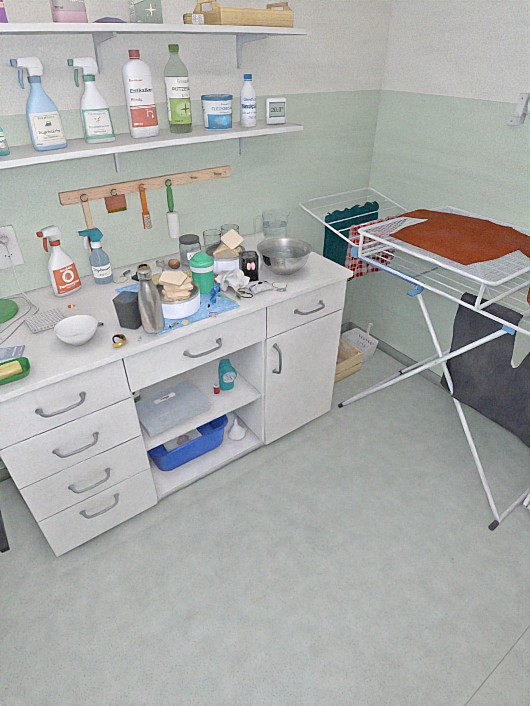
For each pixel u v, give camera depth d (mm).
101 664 1341
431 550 1660
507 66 1628
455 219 1813
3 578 1561
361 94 2064
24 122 1343
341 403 2318
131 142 1374
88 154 1286
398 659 1355
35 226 1511
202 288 1538
